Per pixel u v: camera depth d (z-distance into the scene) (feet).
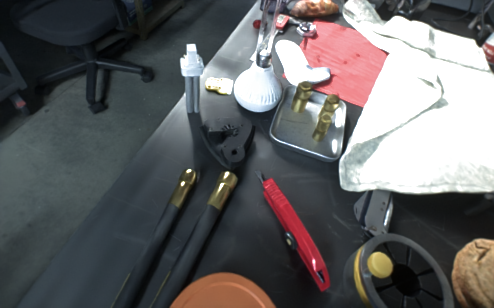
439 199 1.477
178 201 1.271
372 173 1.505
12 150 4.679
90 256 1.148
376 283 1.010
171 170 1.449
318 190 1.448
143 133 5.160
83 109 5.417
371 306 0.984
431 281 1.031
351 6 2.658
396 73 2.128
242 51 2.222
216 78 1.972
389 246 1.104
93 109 5.225
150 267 1.110
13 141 4.797
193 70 1.473
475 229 1.381
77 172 4.517
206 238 1.191
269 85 1.684
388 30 2.474
